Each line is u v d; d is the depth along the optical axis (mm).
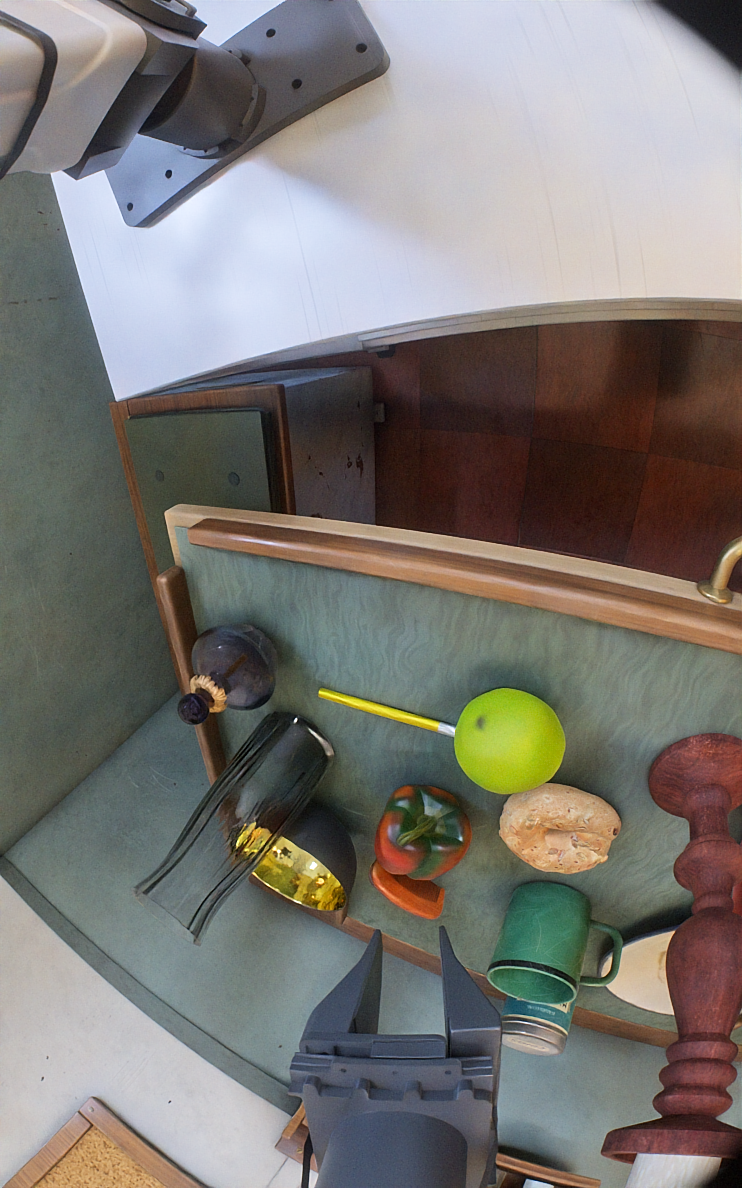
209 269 257
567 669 242
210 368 298
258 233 228
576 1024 413
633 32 64
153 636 1074
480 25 101
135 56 91
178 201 239
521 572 223
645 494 671
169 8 91
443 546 261
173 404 684
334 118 167
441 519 960
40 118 86
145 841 825
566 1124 306
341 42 132
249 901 699
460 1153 94
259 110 172
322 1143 123
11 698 786
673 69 65
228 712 480
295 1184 327
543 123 119
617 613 188
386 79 141
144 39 88
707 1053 84
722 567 167
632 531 717
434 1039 129
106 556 908
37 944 655
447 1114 107
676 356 526
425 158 159
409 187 172
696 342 491
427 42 119
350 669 349
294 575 335
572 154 121
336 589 319
